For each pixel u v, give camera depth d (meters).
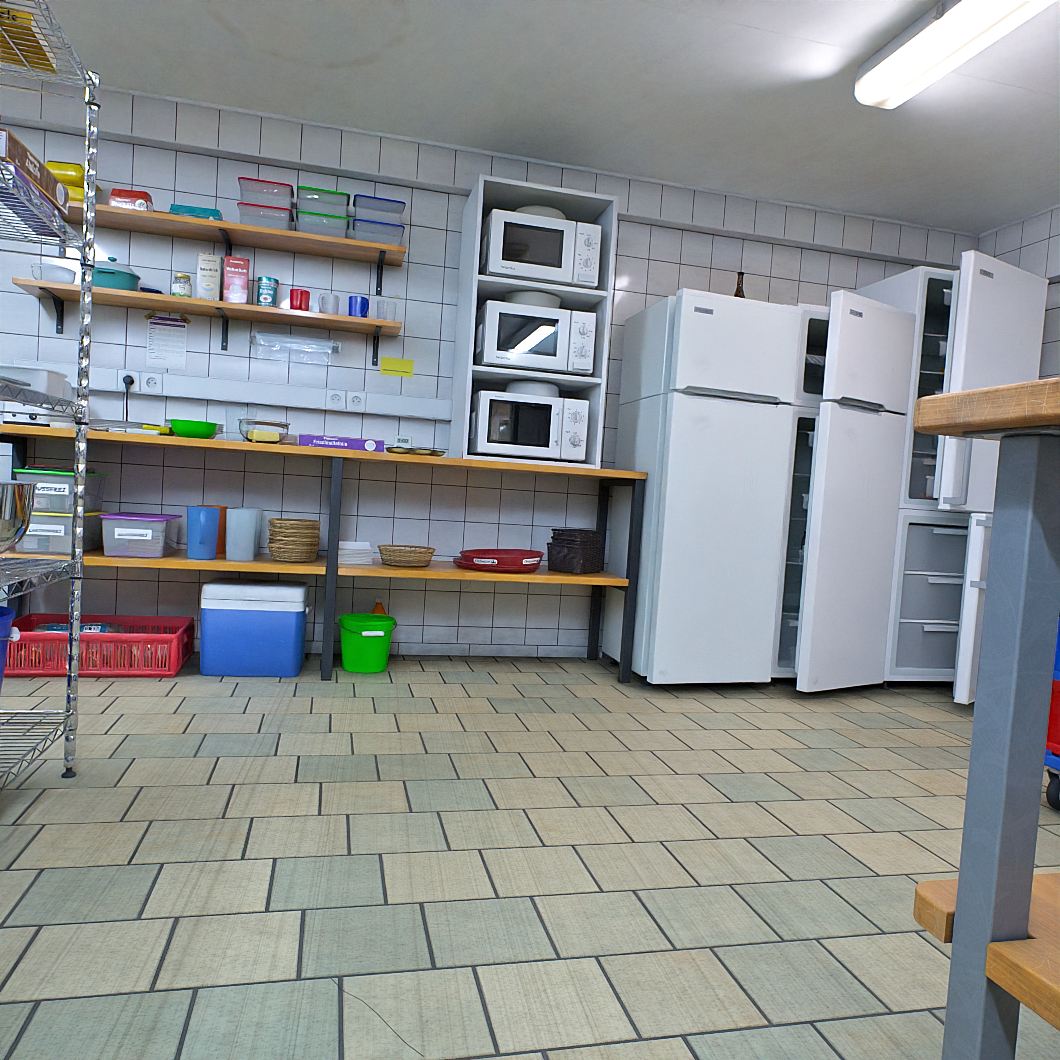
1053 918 0.710
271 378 3.384
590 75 2.780
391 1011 1.156
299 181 3.358
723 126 3.088
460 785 2.056
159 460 3.302
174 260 3.265
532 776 2.156
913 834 1.933
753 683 3.485
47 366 3.136
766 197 3.762
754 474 3.248
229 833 1.694
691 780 2.207
